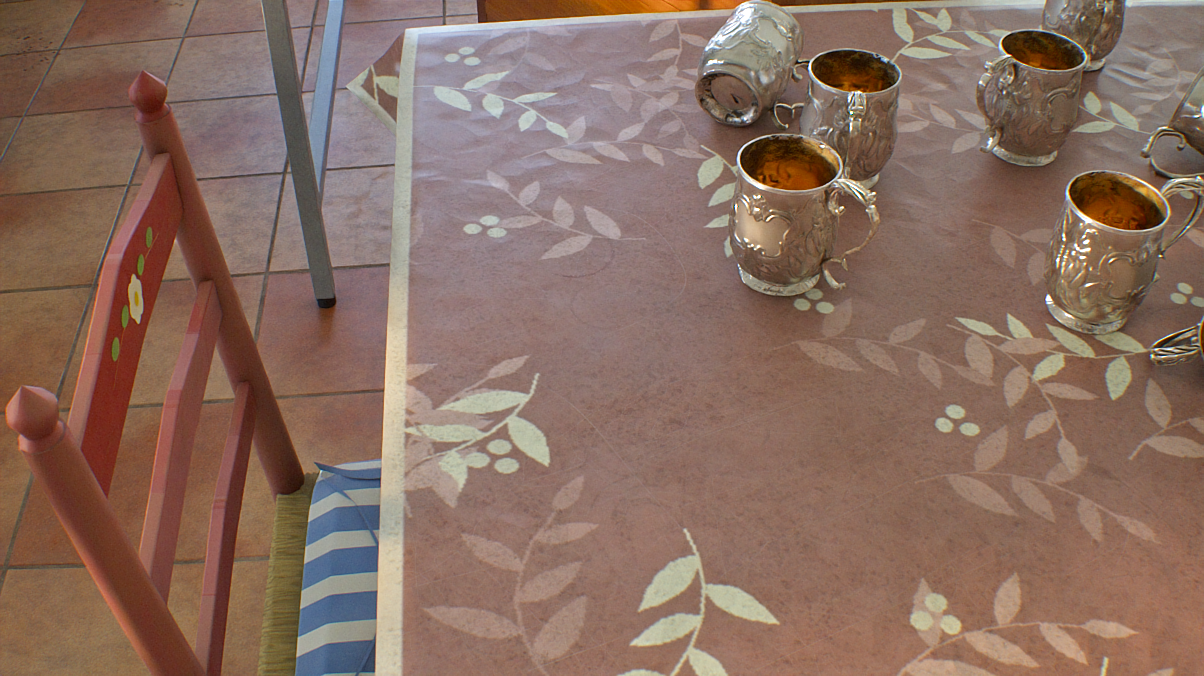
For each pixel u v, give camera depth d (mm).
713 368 842
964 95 1126
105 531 678
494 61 1192
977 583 686
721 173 1032
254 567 1638
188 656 769
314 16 2978
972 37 1213
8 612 1572
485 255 947
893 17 1244
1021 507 730
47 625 1556
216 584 881
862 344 856
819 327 872
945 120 1091
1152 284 896
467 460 775
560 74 1173
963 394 812
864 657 650
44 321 2071
